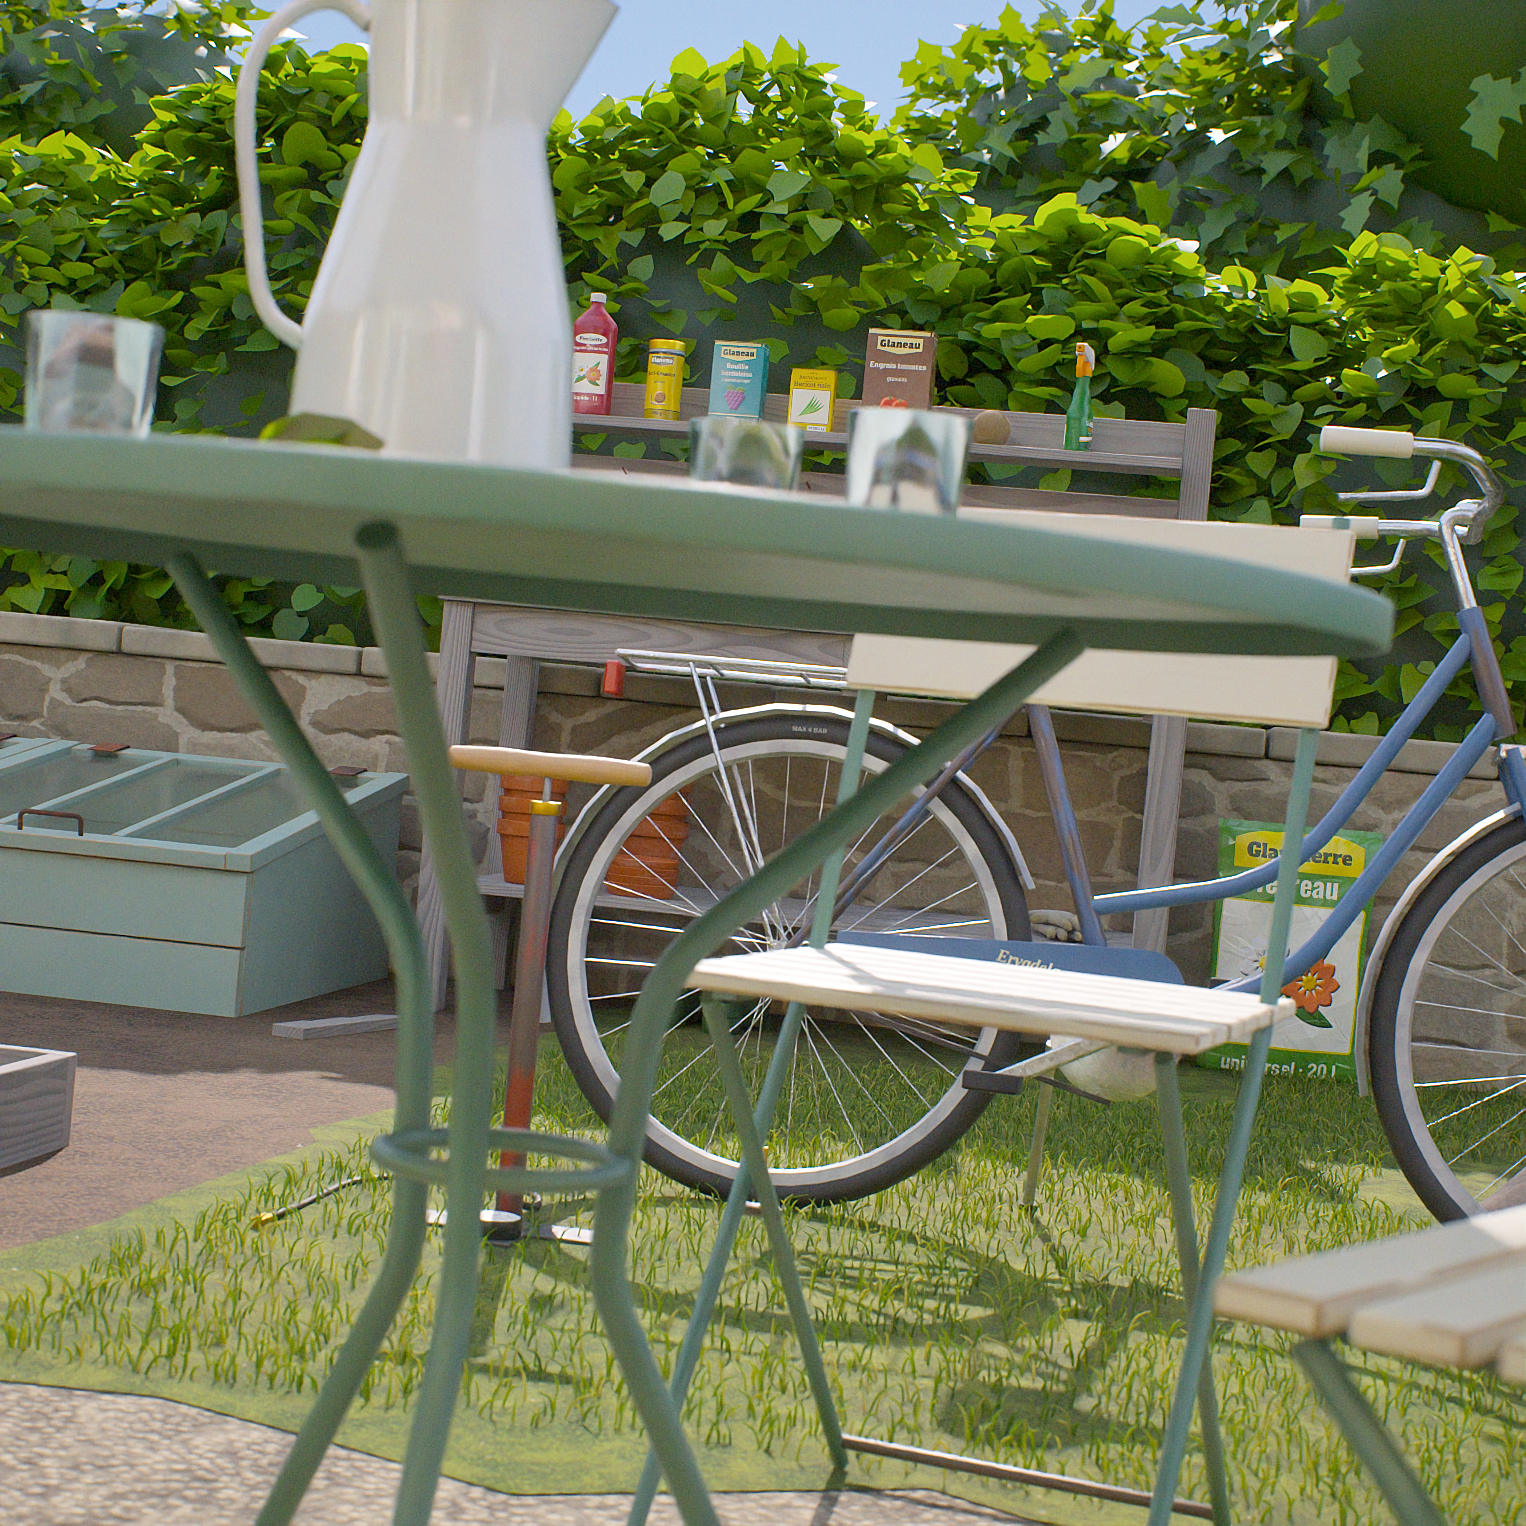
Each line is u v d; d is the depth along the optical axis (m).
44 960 5.047
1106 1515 2.266
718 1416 2.428
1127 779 5.760
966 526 1.015
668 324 6.479
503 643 5.347
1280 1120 4.759
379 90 1.534
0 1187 3.218
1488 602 6.219
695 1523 1.437
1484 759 5.630
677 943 1.422
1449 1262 1.036
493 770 3.230
